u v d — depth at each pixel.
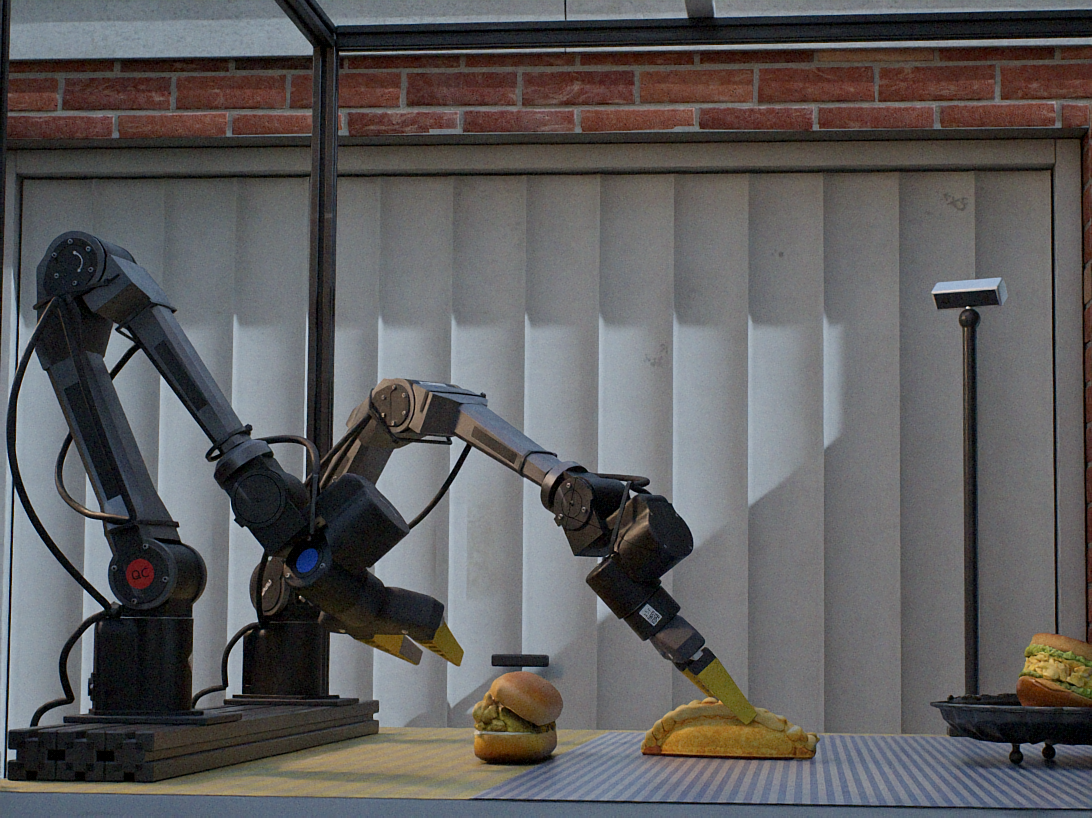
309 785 1.848
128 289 2.083
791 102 4.444
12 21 4.571
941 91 4.417
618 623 4.516
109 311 2.089
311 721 2.454
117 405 2.124
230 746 2.131
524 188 4.600
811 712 4.468
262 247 4.644
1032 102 4.402
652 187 4.583
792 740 2.275
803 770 2.101
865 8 4.420
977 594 2.922
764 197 4.562
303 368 4.609
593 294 4.576
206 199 4.663
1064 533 4.412
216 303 4.643
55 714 4.601
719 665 2.252
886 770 2.113
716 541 4.512
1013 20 3.001
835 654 4.473
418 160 4.588
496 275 4.597
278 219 4.646
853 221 4.542
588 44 3.075
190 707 2.080
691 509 4.522
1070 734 2.200
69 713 4.599
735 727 2.285
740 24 3.036
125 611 2.065
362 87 4.519
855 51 4.437
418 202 4.623
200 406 2.076
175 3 4.544
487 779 1.946
